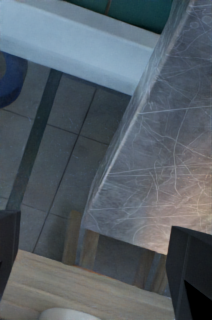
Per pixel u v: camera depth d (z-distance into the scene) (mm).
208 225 550
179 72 420
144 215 560
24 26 951
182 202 532
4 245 161
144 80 467
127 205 553
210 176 497
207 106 439
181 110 448
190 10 380
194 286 152
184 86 429
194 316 153
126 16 965
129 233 588
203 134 462
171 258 173
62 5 932
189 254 158
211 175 496
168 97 441
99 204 562
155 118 460
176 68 418
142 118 463
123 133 492
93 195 567
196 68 414
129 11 970
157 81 431
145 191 532
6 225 160
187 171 499
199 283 149
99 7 962
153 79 432
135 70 970
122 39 930
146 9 977
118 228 585
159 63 421
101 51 956
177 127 462
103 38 935
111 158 519
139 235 587
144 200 542
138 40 933
